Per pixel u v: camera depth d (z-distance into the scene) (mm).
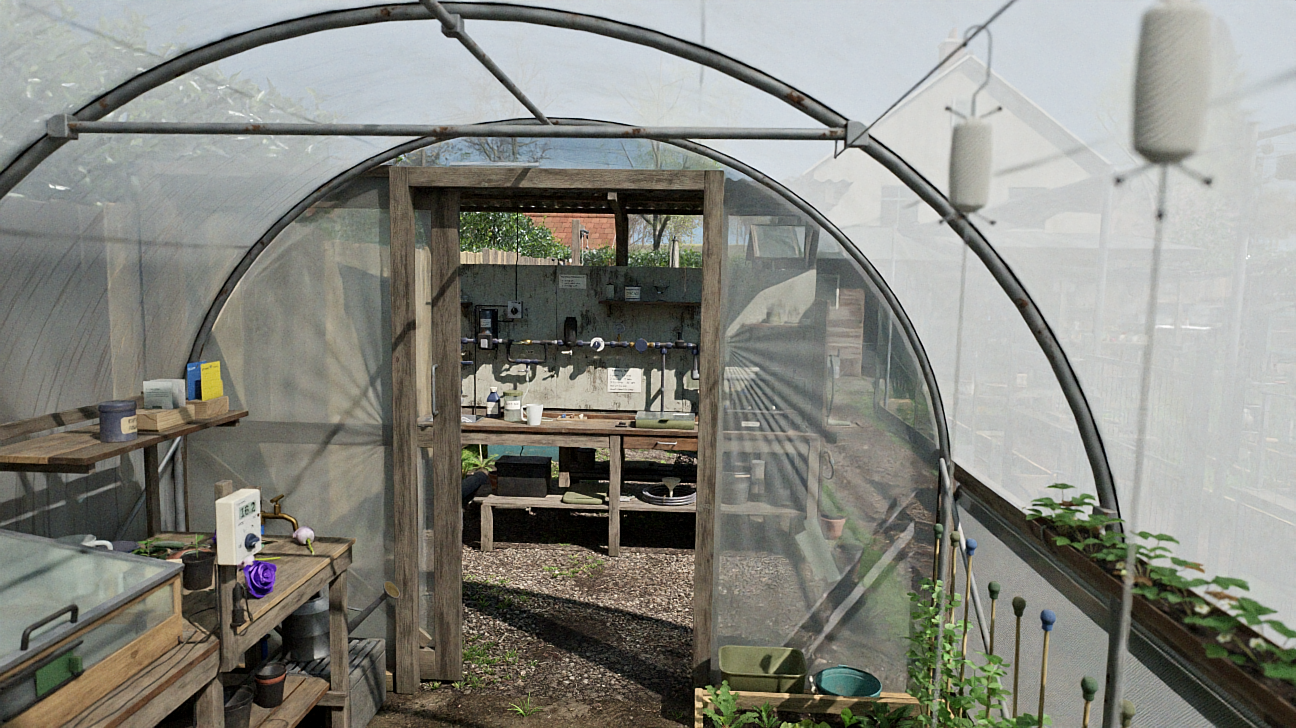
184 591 2270
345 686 2770
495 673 3394
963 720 2247
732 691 2850
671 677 3404
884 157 1691
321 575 2527
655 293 5111
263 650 2995
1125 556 1418
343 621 2741
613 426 4844
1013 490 6278
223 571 1968
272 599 2226
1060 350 1717
